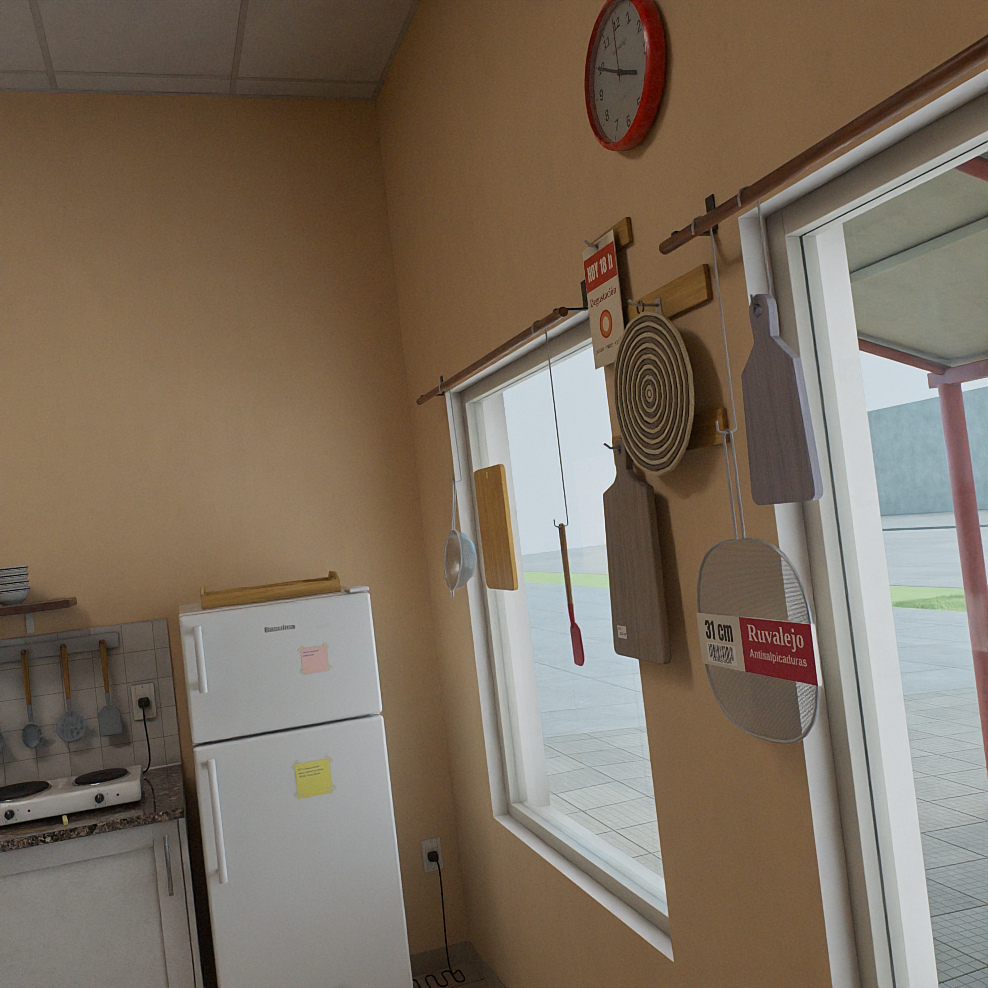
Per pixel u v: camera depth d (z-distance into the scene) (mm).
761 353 1383
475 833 3377
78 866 2692
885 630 1581
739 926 1752
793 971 1601
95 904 2698
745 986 1752
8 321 3263
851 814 1500
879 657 1573
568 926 2590
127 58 3197
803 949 1568
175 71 3322
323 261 3616
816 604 1534
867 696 1507
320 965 2795
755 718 1640
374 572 3593
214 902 2717
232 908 2731
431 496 3500
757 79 1465
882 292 4160
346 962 2818
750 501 1593
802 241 1574
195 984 2787
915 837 1571
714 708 1765
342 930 2822
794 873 1573
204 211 3493
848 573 1512
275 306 3548
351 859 2845
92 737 3244
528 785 3198
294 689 2829
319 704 2848
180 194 3470
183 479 3404
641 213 1844
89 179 3377
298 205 3602
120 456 3344
